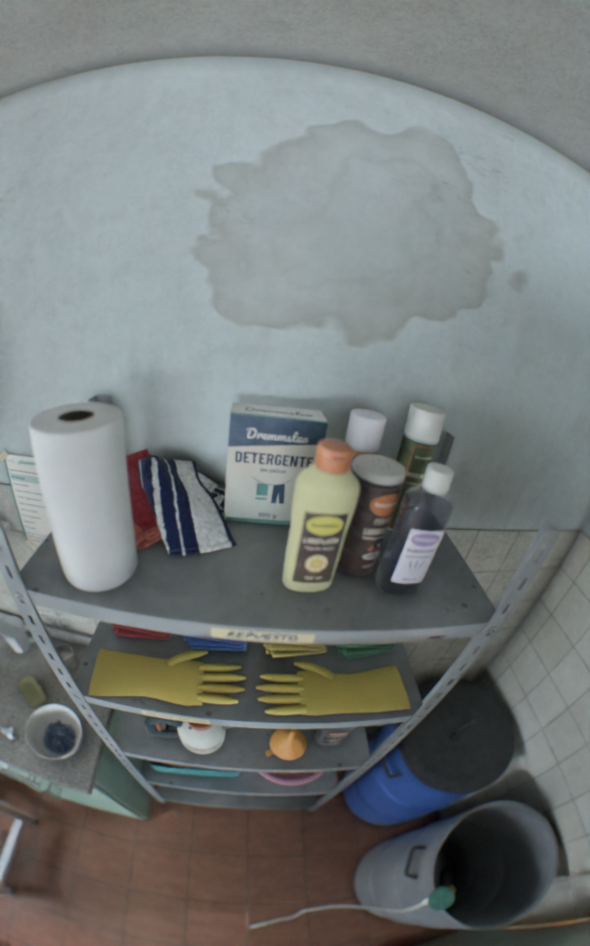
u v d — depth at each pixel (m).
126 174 0.441
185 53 0.319
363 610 0.432
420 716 0.547
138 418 0.645
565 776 0.543
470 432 0.677
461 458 0.704
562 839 0.392
